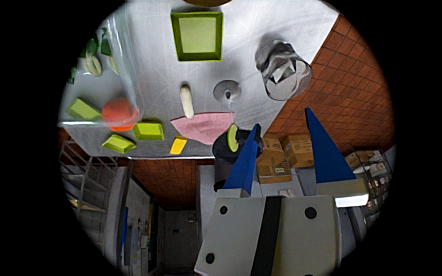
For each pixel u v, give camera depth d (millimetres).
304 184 2833
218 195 145
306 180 2893
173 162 2662
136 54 267
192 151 608
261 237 76
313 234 66
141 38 245
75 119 349
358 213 2548
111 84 310
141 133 463
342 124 2266
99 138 463
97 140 470
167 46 266
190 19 229
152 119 425
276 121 2001
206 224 2049
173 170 2960
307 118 151
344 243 2278
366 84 1566
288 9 231
